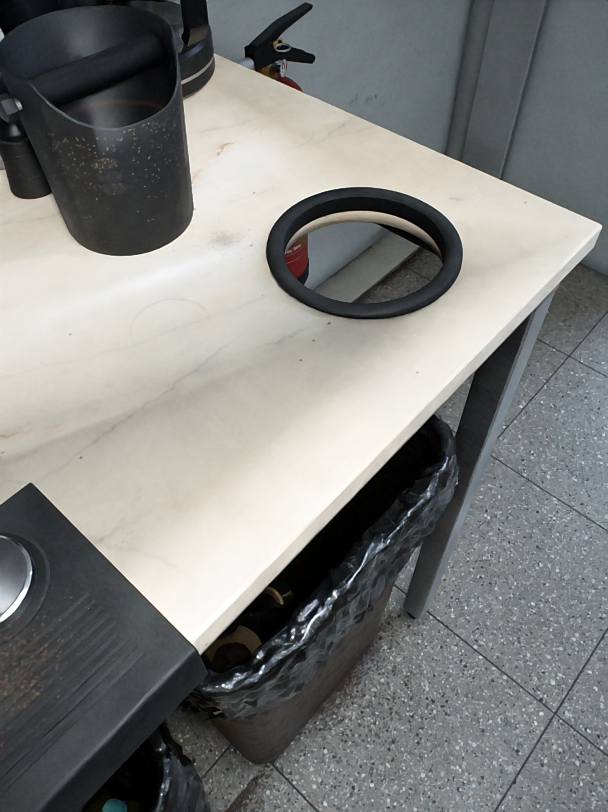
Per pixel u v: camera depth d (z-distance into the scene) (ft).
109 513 1.327
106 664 1.127
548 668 4.032
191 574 1.246
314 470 1.385
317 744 3.786
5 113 1.470
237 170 2.063
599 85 5.226
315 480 1.370
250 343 1.610
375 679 4.002
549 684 3.975
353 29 4.556
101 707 1.085
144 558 1.267
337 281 6.135
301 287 1.705
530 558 4.473
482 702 3.916
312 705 3.576
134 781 2.832
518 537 4.569
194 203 1.960
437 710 3.892
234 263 1.792
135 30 1.681
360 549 2.223
